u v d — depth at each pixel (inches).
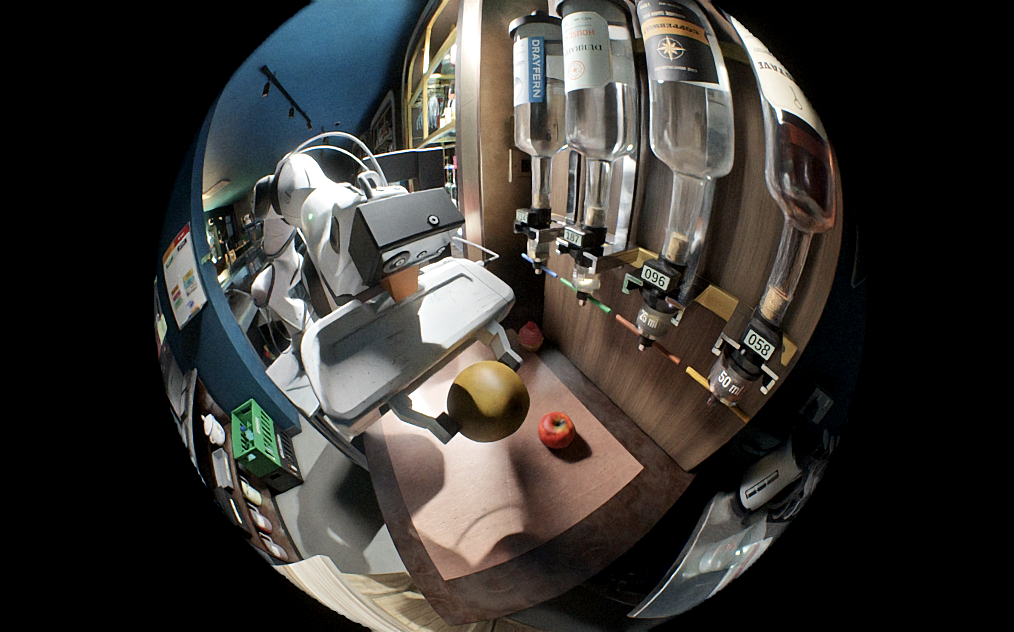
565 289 19.87
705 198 7.32
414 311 7.22
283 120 53.63
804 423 6.81
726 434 8.33
